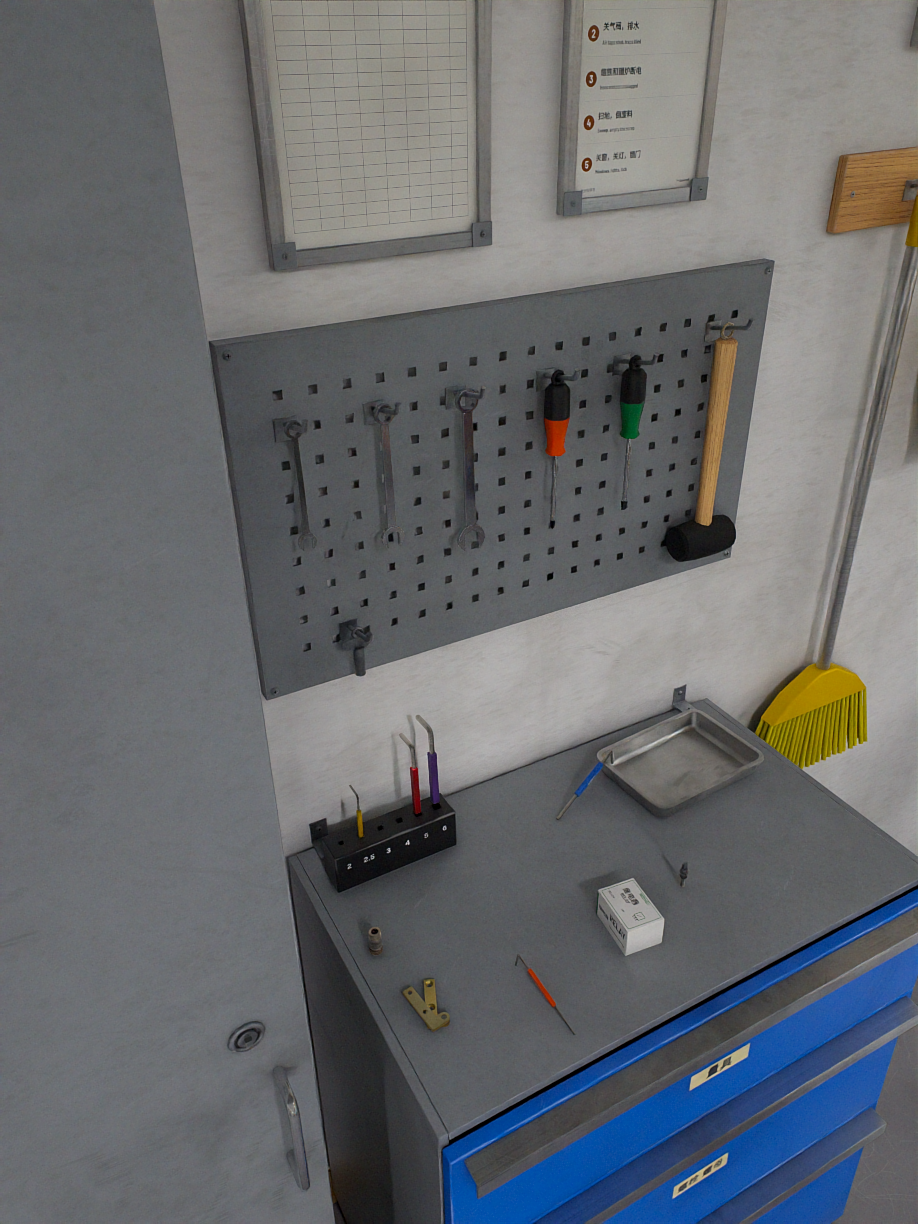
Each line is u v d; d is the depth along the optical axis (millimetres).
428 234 994
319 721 1220
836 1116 1409
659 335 1186
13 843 613
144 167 481
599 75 1010
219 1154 848
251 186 900
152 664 604
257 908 741
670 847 1287
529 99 994
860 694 1719
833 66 1160
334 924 1185
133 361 519
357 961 1137
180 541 577
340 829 1322
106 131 467
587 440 1204
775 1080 1229
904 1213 1684
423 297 1033
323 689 1201
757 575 1519
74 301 492
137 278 502
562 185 1042
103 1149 775
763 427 1376
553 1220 1090
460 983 1108
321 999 1322
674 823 1326
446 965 1130
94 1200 796
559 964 1129
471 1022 1065
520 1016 1071
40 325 490
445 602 1208
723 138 1129
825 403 1417
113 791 632
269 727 1186
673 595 1443
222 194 891
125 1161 794
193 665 619
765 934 1164
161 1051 759
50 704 583
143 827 656
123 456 538
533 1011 1076
